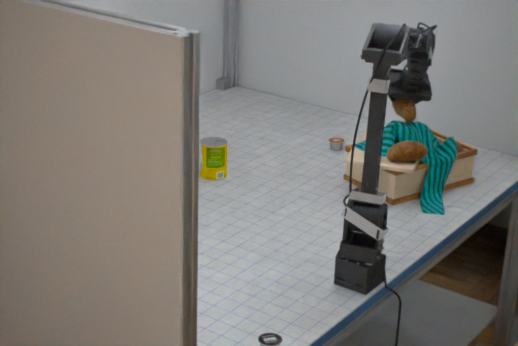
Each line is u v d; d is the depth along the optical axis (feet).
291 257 7.734
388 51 6.919
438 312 10.357
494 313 10.375
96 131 5.199
